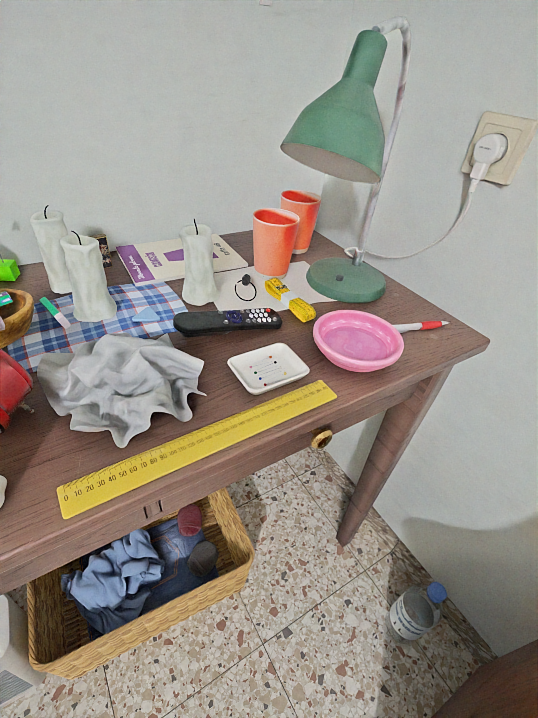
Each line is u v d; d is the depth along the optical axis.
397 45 0.638
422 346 0.553
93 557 0.916
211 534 1.061
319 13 0.667
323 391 0.460
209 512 1.111
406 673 0.865
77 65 0.543
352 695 0.829
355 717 0.802
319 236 0.842
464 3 0.538
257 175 0.789
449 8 0.556
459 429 0.754
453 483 0.809
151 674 0.829
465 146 0.590
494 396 0.669
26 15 0.490
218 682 0.827
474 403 0.708
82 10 0.513
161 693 0.807
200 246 0.529
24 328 0.485
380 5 0.644
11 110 0.536
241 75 0.661
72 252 0.469
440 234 0.668
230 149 0.728
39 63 0.522
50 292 0.586
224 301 0.604
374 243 0.805
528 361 0.601
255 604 0.945
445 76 0.587
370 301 0.639
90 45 0.538
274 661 0.863
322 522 1.120
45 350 0.482
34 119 0.554
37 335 0.503
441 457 0.817
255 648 0.878
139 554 0.915
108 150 0.625
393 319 0.603
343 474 1.172
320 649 0.886
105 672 0.827
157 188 0.701
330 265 0.686
